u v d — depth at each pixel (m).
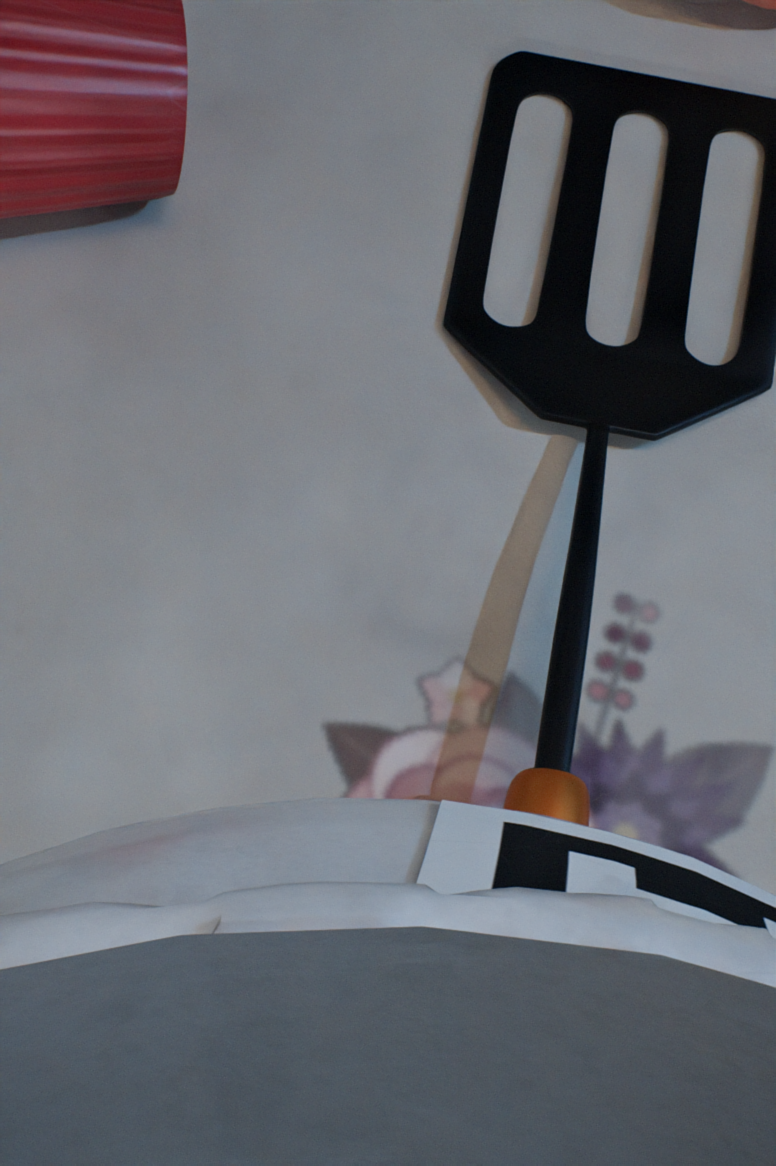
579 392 0.479
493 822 0.098
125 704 0.452
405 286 0.496
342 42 0.522
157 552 0.466
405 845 0.093
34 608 0.459
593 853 0.095
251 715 0.452
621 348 0.489
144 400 0.480
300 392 0.483
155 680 0.454
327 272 0.496
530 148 0.513
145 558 0.465
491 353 0.484
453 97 0.517
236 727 0.451
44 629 0.457
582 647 0.438
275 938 0.050
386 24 0.525
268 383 0.484
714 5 0.533
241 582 0.464
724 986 0.050
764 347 0.491
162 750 0.448
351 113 0.514
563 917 0.053
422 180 0.508
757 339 0.492
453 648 0.461
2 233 0.495
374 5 0.527
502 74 0.518
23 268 0.492
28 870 0.098
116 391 0.481
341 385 0.485
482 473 0.478
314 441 0.479
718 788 0.452
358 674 0.457
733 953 0.053
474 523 0.473
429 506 0.474
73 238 0.496
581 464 0.480
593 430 0.471
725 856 0.446
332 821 0.097
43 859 0.100
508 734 0.454
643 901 0.055
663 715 0.458
